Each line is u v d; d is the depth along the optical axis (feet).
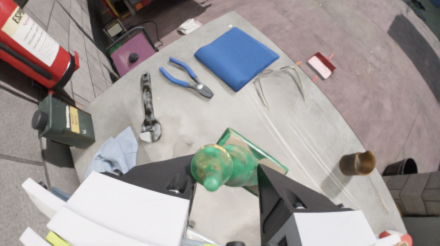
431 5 6.270
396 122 3.785
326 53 4.763
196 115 1.329
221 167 0.235
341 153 1.122
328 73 4.520
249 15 5.511
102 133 1.364
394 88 4.140
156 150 1.272
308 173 1.112
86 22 4.092
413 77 4.165
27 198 0.637
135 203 0.164
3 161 0.557
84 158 1.306
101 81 3.330
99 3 7.360
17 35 0.665
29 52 0.848
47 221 0.697
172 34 5.527
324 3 5.603
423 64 4.288
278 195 0.249
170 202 0.178
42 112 0.814
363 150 1.101
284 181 0.307
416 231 1.504
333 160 1.116
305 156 1.153
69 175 1.216
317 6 5.539
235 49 1.472
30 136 0.935
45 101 0.914
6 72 0.790
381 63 4.490
